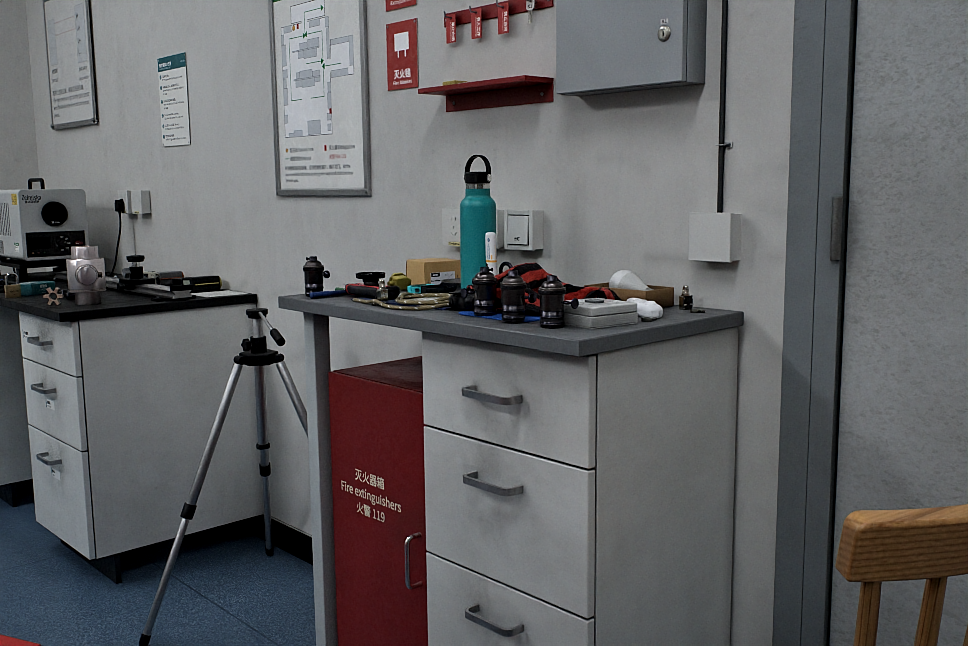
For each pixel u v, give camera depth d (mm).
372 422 1922
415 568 1868
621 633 1551
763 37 1616
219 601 2633
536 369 1514
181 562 2911
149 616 2373
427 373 1718
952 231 1425
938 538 745
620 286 1780
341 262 2610
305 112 2650
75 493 2723
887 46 1466
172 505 2850
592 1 1788
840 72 1512
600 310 1504
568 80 1852
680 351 1584
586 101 1915
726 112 1684
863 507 1575
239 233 3007
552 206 2013
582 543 1480
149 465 2789
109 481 2712
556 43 1865
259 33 2794
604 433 1470
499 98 2091
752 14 1627
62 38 3869
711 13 1685
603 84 1790
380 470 1919
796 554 1662
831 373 1578
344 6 2465
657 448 1568
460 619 1724
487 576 1666
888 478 1538
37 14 4091
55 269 3493
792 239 1604
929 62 1423
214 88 3026
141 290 2951
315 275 1982
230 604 2613
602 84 1792
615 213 1891
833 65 1520
